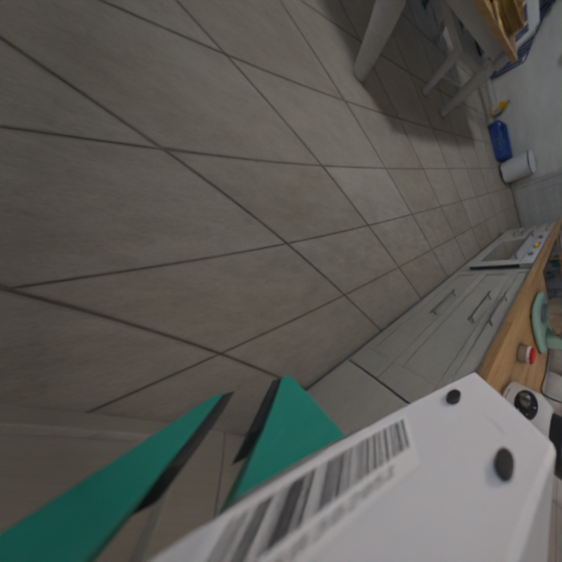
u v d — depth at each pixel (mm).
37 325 486
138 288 535
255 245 648
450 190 1477
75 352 502
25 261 482
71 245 502
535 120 2090
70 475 363
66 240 500
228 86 656
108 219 522
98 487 53
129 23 580
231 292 613
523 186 2563
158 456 57
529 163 2103
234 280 617
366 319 897
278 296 678
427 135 1297
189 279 572
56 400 497
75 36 540
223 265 606
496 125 2049
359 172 907
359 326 871
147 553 310
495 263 1122
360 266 883
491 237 2064
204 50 641
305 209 742
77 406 507
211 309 592
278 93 730
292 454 55
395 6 719
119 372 526
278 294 678
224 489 415
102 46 554
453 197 1506
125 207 533
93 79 539
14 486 337
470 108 1803
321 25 867
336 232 814
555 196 2454
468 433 51
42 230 490
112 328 520
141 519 346
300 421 64
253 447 61
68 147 512
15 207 482
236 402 626
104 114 538
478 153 1893
